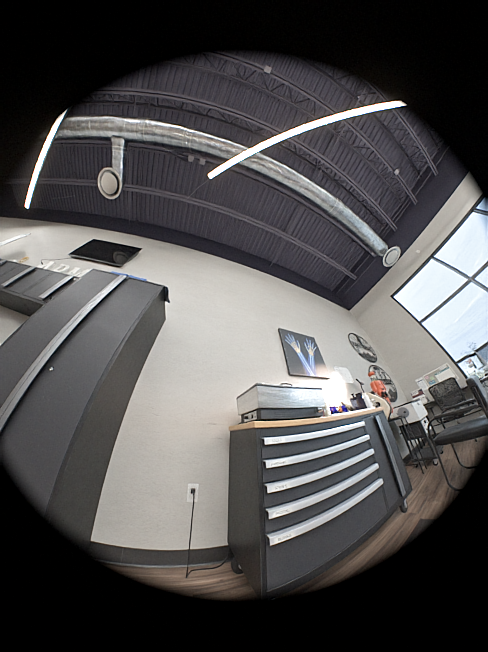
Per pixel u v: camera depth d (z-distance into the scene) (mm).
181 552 336
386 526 351
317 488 450
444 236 1639
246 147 1499
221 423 971
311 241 3946
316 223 3522
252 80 1100
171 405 932
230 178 2777
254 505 387
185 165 2473
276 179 1870
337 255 4184
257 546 263
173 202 3116
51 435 280
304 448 585
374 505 394
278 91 1261
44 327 496
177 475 640
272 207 3302
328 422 731
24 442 208
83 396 430
